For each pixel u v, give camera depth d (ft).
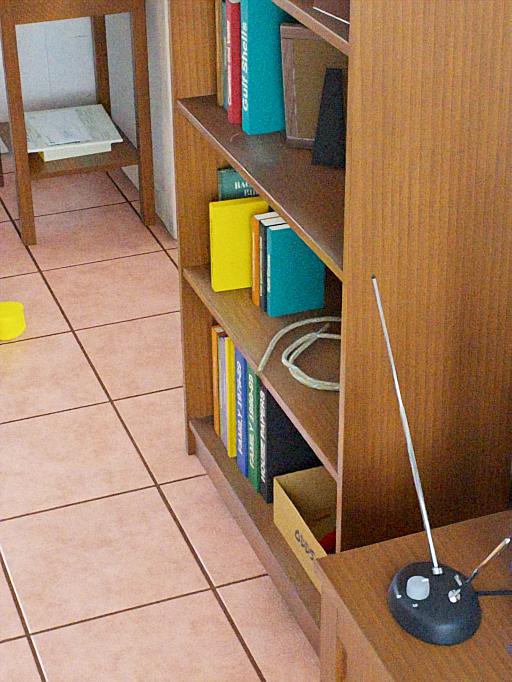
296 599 7.782
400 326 6.373
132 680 7.586
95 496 9.057
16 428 9.767
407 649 5.123
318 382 7.463
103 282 11.699
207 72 8.167
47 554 8.541
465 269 6.353
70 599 8.174
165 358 10.592
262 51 7.446
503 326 6.597
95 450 9.519
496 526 5.758
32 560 8.492
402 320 6.361
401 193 6.029
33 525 8.795
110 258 12.099
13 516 8.886
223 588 8.245
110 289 11.588
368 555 5.600
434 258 6.260
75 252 12.203
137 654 7.763
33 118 12.861
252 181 7.152
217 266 8.345
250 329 8.030
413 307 6.348
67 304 11.364
